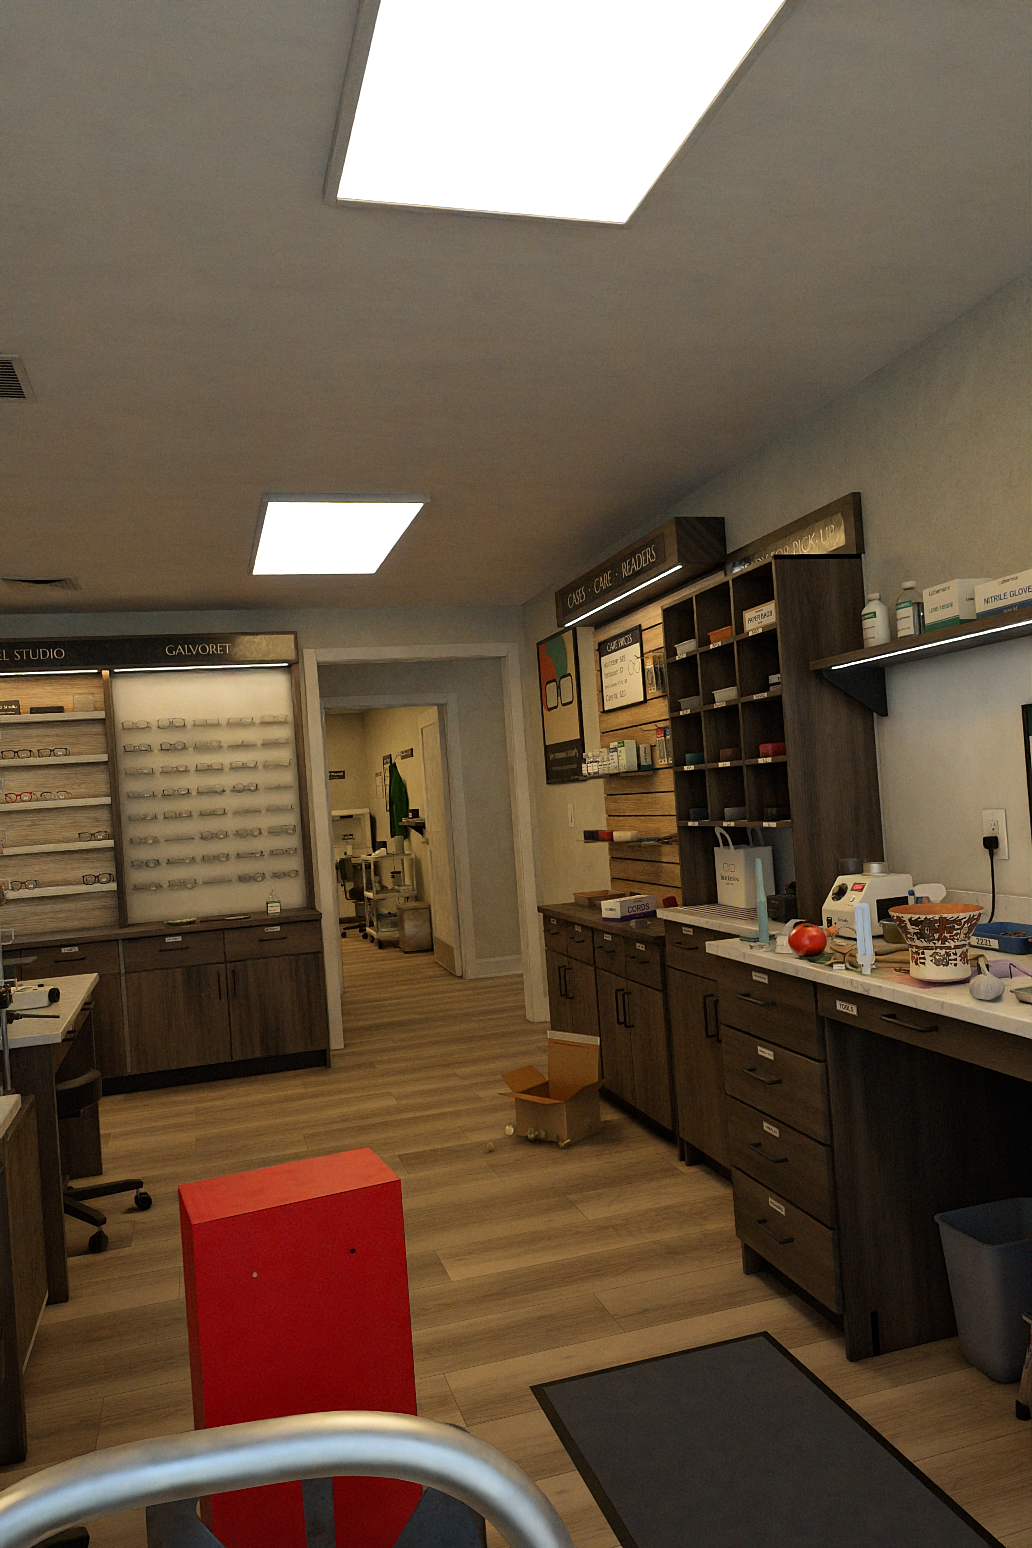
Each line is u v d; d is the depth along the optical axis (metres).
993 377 2.595
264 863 5.857
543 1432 2.245
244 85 1.651
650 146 1.839
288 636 5.722
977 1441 2.112
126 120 1.714
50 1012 3.348
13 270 2.148
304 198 1.968
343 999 7.466
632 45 1.585
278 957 5.456
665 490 4.098
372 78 1.617
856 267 2.393
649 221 2.135
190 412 2.967
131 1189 3.676
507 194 1.955
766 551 3.591
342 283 2.298
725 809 3.469
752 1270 2.894
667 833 4.530
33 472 3.372
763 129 1.858
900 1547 1.833
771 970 2.613
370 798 12.750
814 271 2.397
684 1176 3.647
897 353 2.907
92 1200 3.826
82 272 2.175
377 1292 1.787
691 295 2.472
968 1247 2.331
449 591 5.783
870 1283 2.446
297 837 5.911
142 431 3.085
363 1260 1.780
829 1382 2.353
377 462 3.516
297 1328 1.733
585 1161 3.863
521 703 6.298
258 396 2.887
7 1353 2.270
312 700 5.959
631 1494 2.021
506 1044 5.767
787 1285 2.800
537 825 6.322
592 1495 2.032
